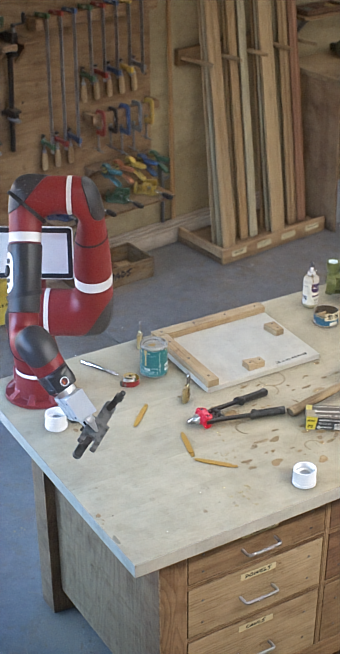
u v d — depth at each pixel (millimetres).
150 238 6556
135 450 3400
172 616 3247
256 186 6946
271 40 6308
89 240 3226
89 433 3059
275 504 3174
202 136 6538
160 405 3607
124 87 6011
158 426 3507
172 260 6472
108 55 5916
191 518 3125
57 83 5793
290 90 6570
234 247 6416
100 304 3367
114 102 6054
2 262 3444
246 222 6595
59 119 5885
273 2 6320
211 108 6221
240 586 3343
